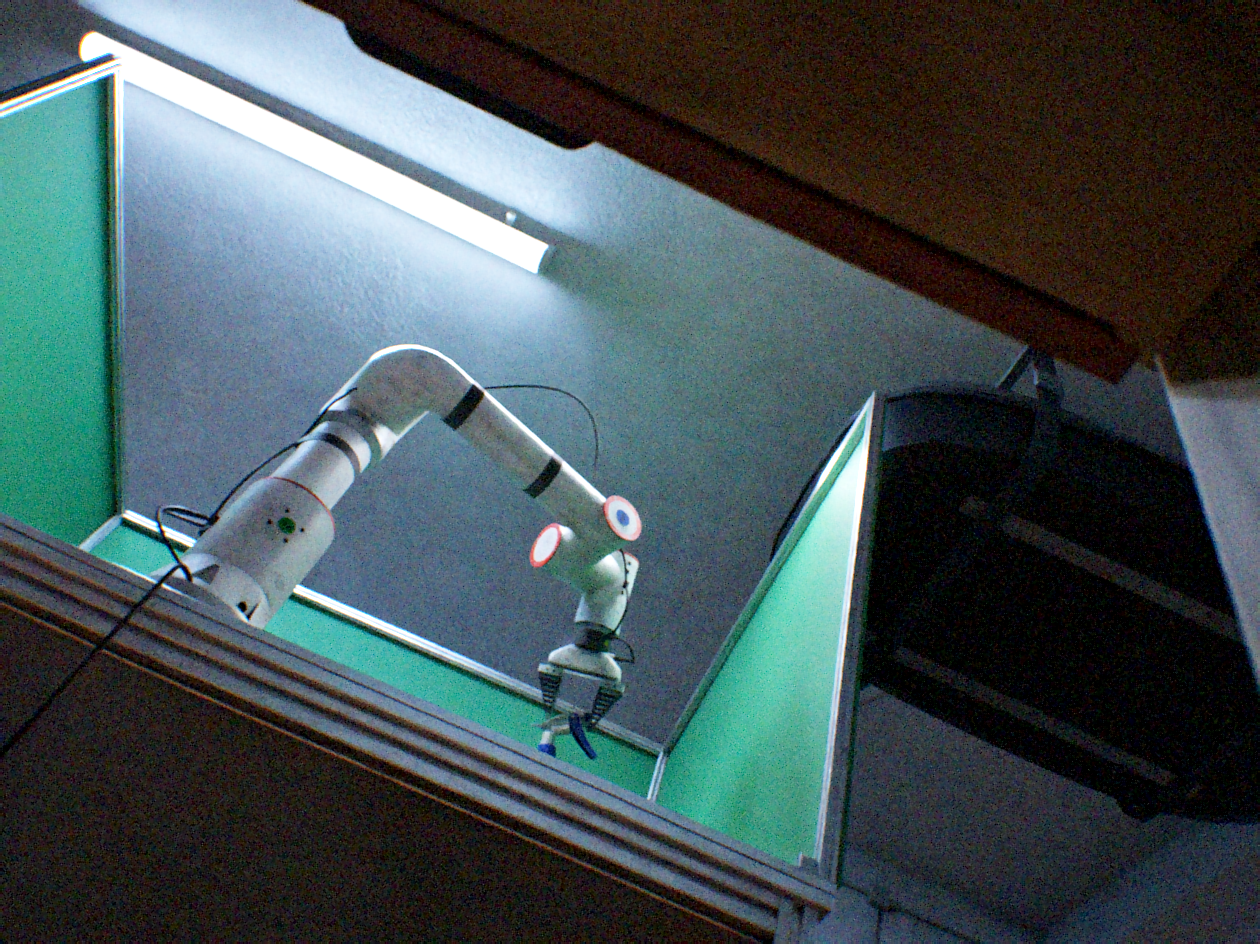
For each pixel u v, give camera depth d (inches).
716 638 119.84
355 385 58.43
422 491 118.48
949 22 12.84
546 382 104.52
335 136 94.50
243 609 40.59
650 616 120.65
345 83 91.17
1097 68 12.69
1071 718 82.99
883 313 90.43
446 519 120.17
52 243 68.99
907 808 128.43
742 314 94.07
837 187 14.42
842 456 69.42
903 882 134.67
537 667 131.72
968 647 81.50
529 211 93.71
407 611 132.01
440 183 94.47
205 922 52.13
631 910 40.42
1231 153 12.84
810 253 88.94
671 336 97.41
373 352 108.23
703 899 35.88
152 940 55.61
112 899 53.74
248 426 119.69
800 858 38.03
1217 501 11.70
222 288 108.53
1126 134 13.05
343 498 122.67
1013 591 77.09
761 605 78.30
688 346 97.56
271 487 44.88
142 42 93.93
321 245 101.98
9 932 60.98
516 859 40.45
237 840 45.75
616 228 92.39
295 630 91.35
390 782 36.64
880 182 14.22
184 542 93.64
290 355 111.53
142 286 111.31
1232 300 13.38
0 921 60.28
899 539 77.07
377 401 57.48
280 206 100.56
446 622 131.26
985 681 83.13
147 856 49.34
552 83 14.79
